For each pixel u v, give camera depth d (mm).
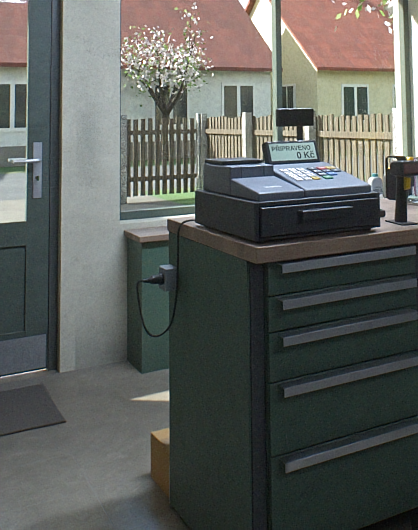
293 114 2332
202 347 2090
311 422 1887
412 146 4924
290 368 1868
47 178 3628
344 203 1980
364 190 2049
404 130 4933
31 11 3653
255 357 1842
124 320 3707
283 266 1843
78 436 2816
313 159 2264
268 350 1846
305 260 1884
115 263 3707
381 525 2171
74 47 3687
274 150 2210
